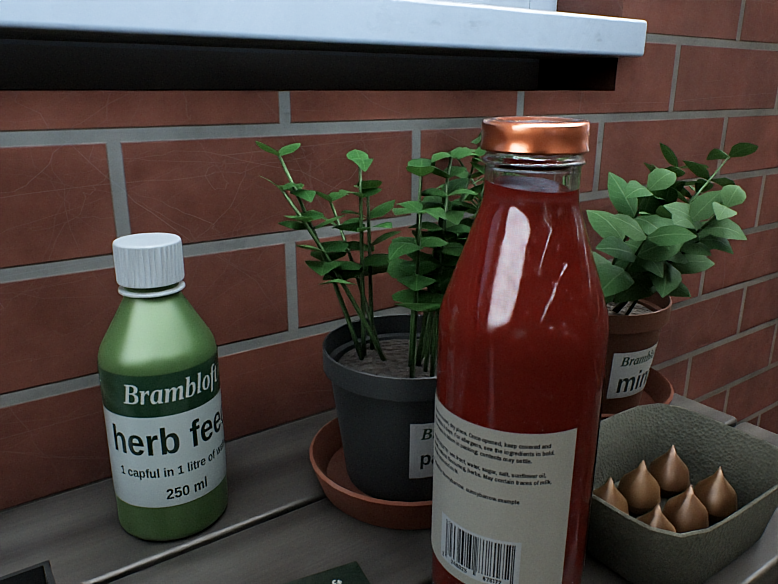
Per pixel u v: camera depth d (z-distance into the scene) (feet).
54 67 1.490
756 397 3.303
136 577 1.135
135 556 1.185
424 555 1.194
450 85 2.144
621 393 1.605
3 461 1.319
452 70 2.134
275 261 1.563
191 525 1.222
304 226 1.281
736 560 1.188
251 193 1.486
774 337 3.255
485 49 1.658
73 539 1.227
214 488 1.248
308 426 1.636
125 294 1.128
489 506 0.933
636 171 2.287
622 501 1.222
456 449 0.945
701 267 1.403
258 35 1.311
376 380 1.187
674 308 2.649
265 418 1.652
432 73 2.092
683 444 1.416
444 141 1.769
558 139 0.821
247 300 1.545
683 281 2.639
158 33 1.207
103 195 1.307
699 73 2.362
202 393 1.179
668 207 1.307
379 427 1.238
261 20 1.305
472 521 0.955
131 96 1.293
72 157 1.259
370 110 1.613
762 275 3.022
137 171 1.333
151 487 1.176
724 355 2.996
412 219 1.770
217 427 1.235
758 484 1.291
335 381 1.253
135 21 1.175
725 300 2.877
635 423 1.424
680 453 1.420
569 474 0.921
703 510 1.200
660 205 1.795
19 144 1.203
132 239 1.147
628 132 2.211
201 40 1.355
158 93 1.320
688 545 1.037
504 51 1.715
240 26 1.285
